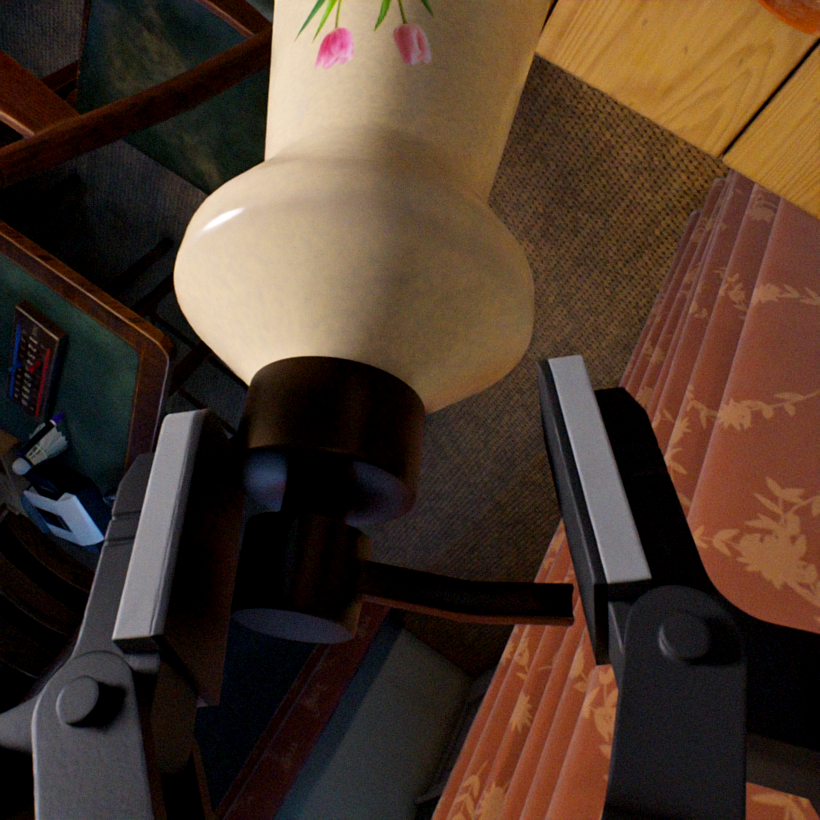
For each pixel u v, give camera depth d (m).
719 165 1.262
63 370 1.182
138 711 0.088
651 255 1.419
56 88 1.281
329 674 2.397
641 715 0.078
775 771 0.084
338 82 0.153
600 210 1.418
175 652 0.099
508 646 0.739
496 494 2.064
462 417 1.950
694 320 0.812
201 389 2.519
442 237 0.122
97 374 1.132
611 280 1.494
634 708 0.079
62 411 1.275
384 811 2.417
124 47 1.096
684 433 0.620
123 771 0.084
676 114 0.439
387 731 2.561
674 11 0.409
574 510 0.098
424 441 2.086
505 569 2.249
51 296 1.063
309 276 0.124
